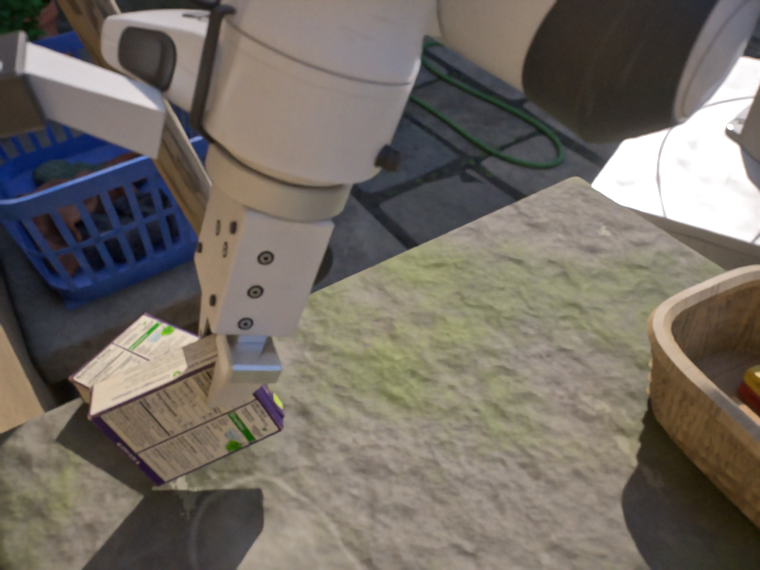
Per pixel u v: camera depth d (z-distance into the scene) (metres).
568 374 0.488
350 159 0.285
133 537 0.413
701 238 0.748
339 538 0.406
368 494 0.426
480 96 2.405
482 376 0.490
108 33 0.296
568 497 0.419
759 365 0.448
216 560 0.400
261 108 0.267
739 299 0.464
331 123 0.270
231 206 0.318
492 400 0.474
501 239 0.600
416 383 0.488
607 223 0.609
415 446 0.450
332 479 0.435
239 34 0.260
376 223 1.923
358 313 0.542
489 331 0.521
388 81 0.270
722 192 0.785
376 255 1.821
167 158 0.592
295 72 0.257
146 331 0.498
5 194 1.198
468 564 0.391
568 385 0.480
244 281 0.319
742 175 0.807
